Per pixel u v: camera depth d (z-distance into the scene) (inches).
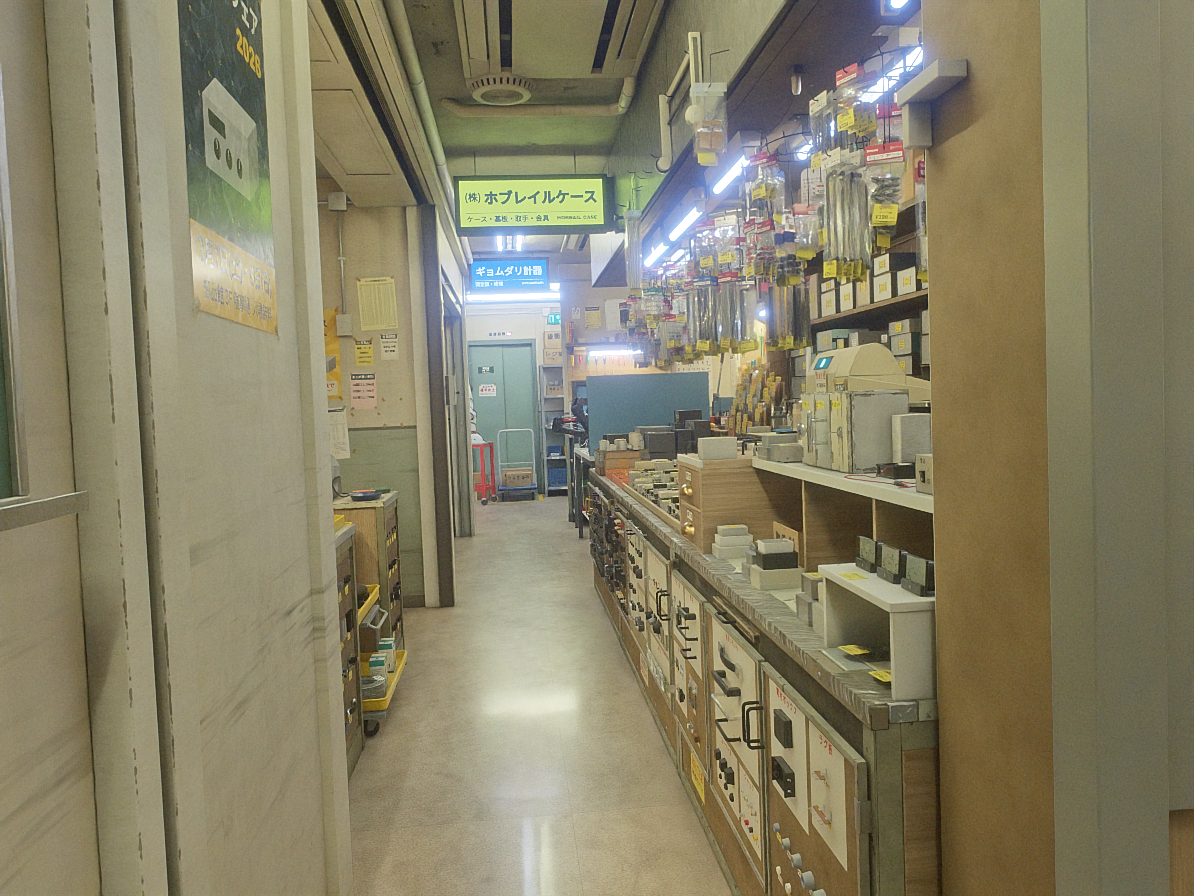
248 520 46.73
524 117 162.50
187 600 34.01
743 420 177.91
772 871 65.85
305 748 56.64
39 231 27.02
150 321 31.66
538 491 449.94
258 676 47.30
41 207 27.20
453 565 204.46
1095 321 31.18
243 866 43.49
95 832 28.86
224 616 42.30
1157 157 31.16
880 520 62.45
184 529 34.02
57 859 26.48
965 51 40.63
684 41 108.73
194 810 33.79
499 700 138.36
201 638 39.15
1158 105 31.09
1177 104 32.82
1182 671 33.75
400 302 202.03
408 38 116.67
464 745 120.58
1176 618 33.64
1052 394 33.59
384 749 120.28
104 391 28.37
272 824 48.68
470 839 94.38
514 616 192.69
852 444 71.30
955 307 42.55
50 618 26.68
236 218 46.76
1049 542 35.84
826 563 78.11
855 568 56.09
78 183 28.05
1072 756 33.33
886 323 199.06
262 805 47.01
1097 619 31.65
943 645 45.26
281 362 54.88
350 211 200.14
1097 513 31.47
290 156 58.90
